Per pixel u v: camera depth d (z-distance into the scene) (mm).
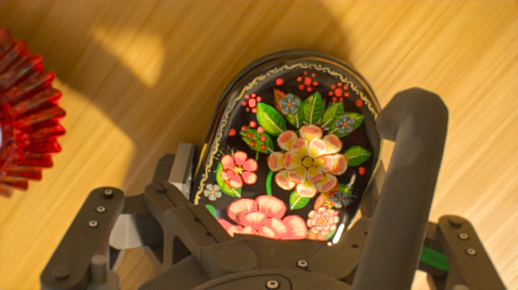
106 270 218
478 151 302
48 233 319
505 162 304
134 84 296
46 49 291
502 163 304
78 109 300
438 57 289
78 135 304
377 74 292
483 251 237
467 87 293
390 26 285
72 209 315
